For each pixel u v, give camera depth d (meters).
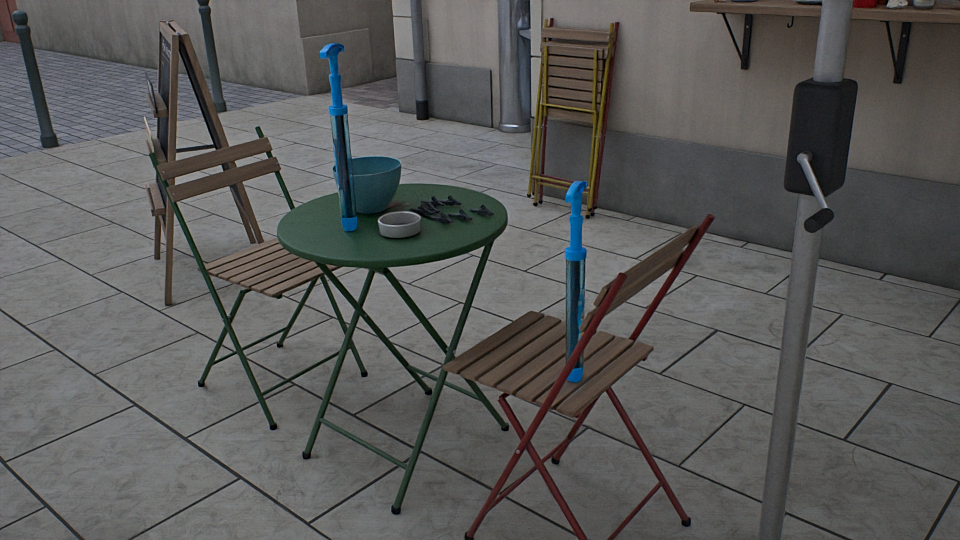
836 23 1.114
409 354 2.972
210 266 2.561
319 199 2.341
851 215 3.496
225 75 8.319
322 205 2.290
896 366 2.781
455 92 6.251
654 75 3.931
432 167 5.199
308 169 5.251
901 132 3.279
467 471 2.331
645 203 4.169
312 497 2.248
